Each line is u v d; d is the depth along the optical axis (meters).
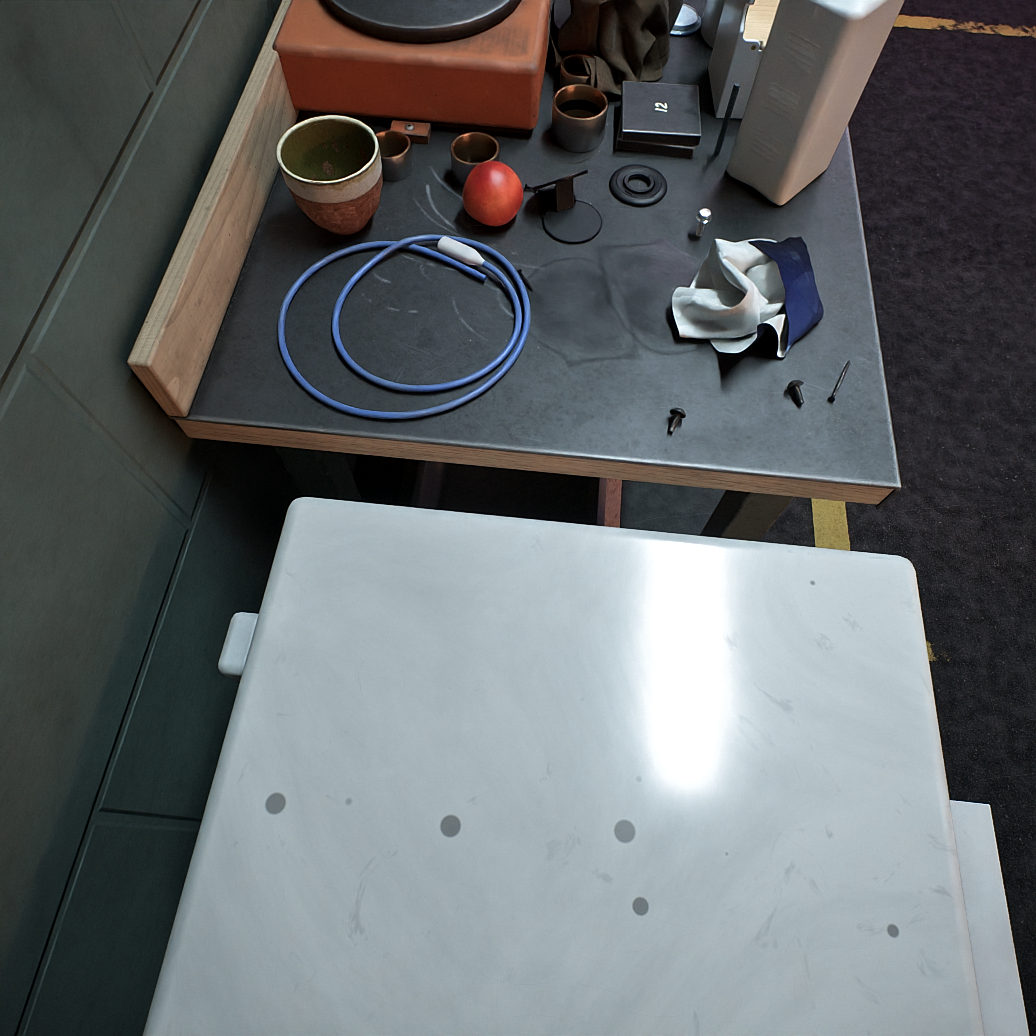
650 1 0.714
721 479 0.583
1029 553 1.485
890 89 2.147
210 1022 0.411
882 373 0.611
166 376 0.539
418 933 0.432
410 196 0.693
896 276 1.817
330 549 0.541
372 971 0.423
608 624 0.519
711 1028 0.414
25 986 0.489
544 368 0.606
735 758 0.480
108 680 0.550
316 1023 0.412
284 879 0.443
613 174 0.707
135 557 0.570
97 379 0.501
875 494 0.580
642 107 0.722
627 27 0.733
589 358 0.612
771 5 0.714
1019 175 1.991
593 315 0.633
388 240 0.667
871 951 0.433
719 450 0.574
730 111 0.686
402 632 0.514
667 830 0.460
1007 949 0.451
